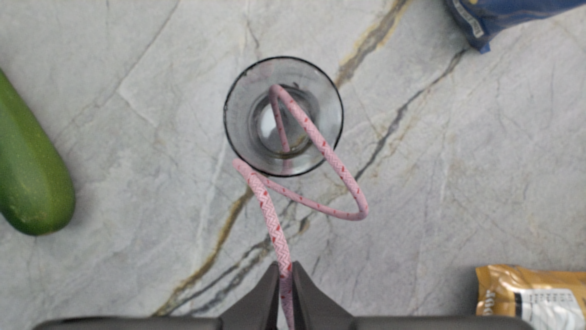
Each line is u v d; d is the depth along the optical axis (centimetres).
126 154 28.8
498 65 28.8
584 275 28.1
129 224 29.4
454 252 30.2
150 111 28.5
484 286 27.0
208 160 29.0
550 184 29.9
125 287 29.9
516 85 29.0
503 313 26.8
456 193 29.8
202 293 30.1
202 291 30.1
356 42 28.4
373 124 29.0
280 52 28.3
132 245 29.5
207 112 28.6
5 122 24.5
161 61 28.2
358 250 30.0
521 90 29.1
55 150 26.5
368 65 28.6
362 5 28.1
